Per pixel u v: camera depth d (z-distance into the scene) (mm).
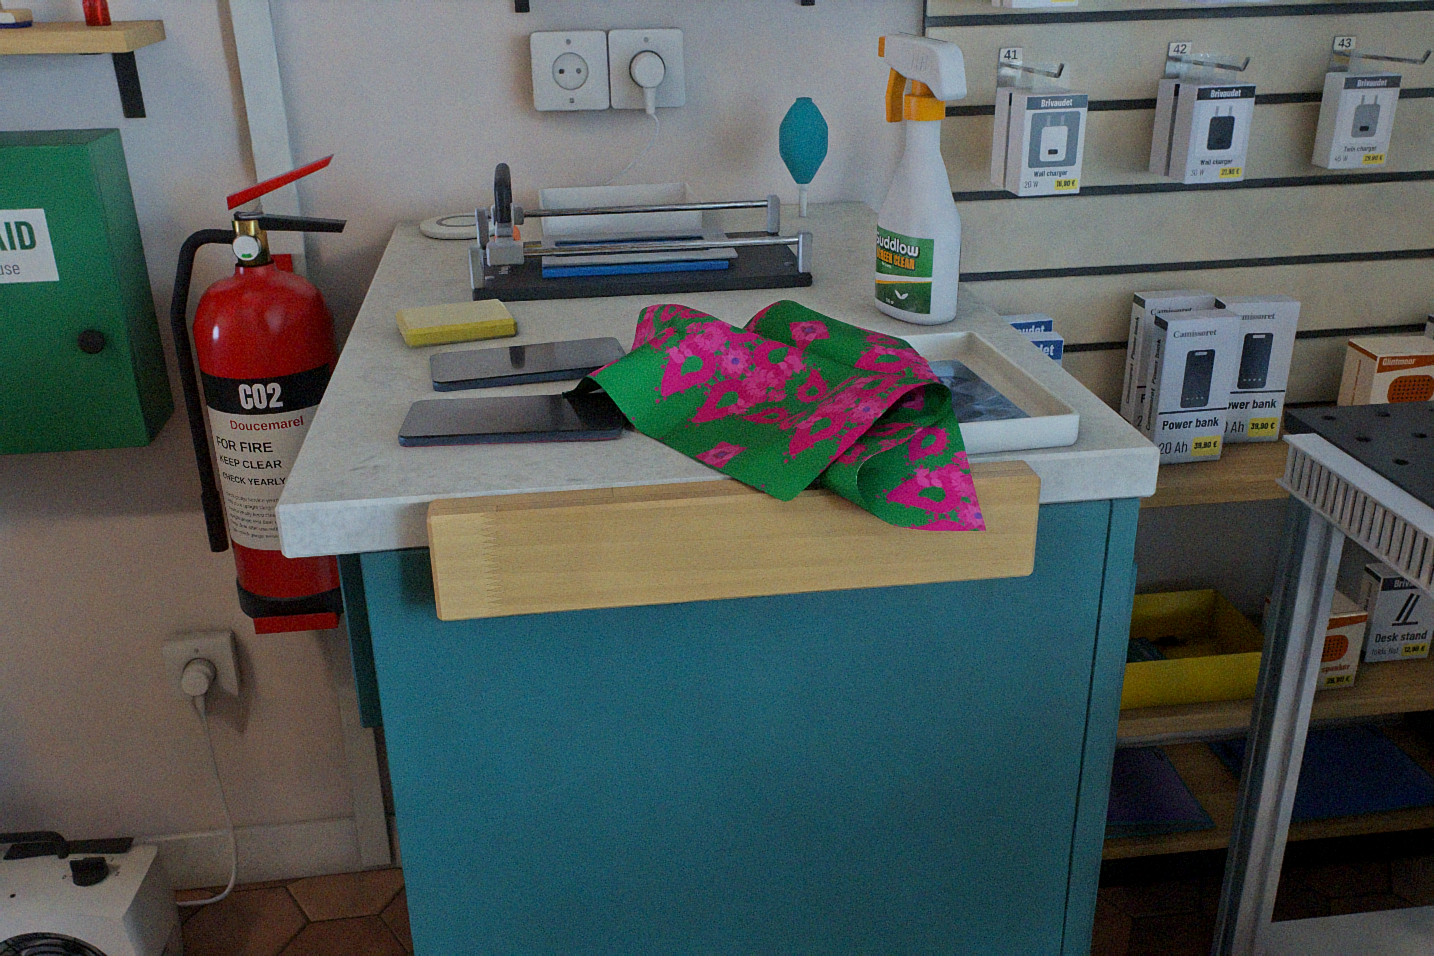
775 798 901
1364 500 1029
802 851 922
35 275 1373
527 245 1268
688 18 1475
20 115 1422
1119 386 1700
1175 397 1541
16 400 1422
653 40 1442
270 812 1811
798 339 916
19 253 1363
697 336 895
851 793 908
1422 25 1565
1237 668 1670
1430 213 1662
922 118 1039
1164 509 1809
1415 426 1137
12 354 1402
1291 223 1642
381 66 1450
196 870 1815
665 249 1181
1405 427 1135
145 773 1762
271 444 1399
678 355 886
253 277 1377
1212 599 1825
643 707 858
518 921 913
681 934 937
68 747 1732
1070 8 1502
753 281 1196
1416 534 970
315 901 1801
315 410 1411
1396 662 1770
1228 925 1387
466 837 879
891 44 1054
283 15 1418
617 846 899
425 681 828
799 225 1446
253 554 1457
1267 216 1634
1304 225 1646
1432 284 1702
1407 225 1664
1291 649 1226
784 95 1521
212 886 1830
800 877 931
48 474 1582
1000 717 899
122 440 1455
